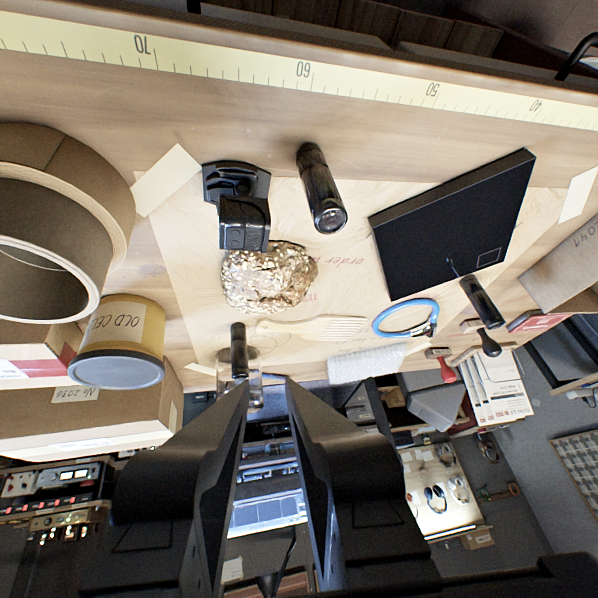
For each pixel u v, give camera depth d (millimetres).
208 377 572
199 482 71
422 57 209
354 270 367
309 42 181
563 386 1738
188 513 68
